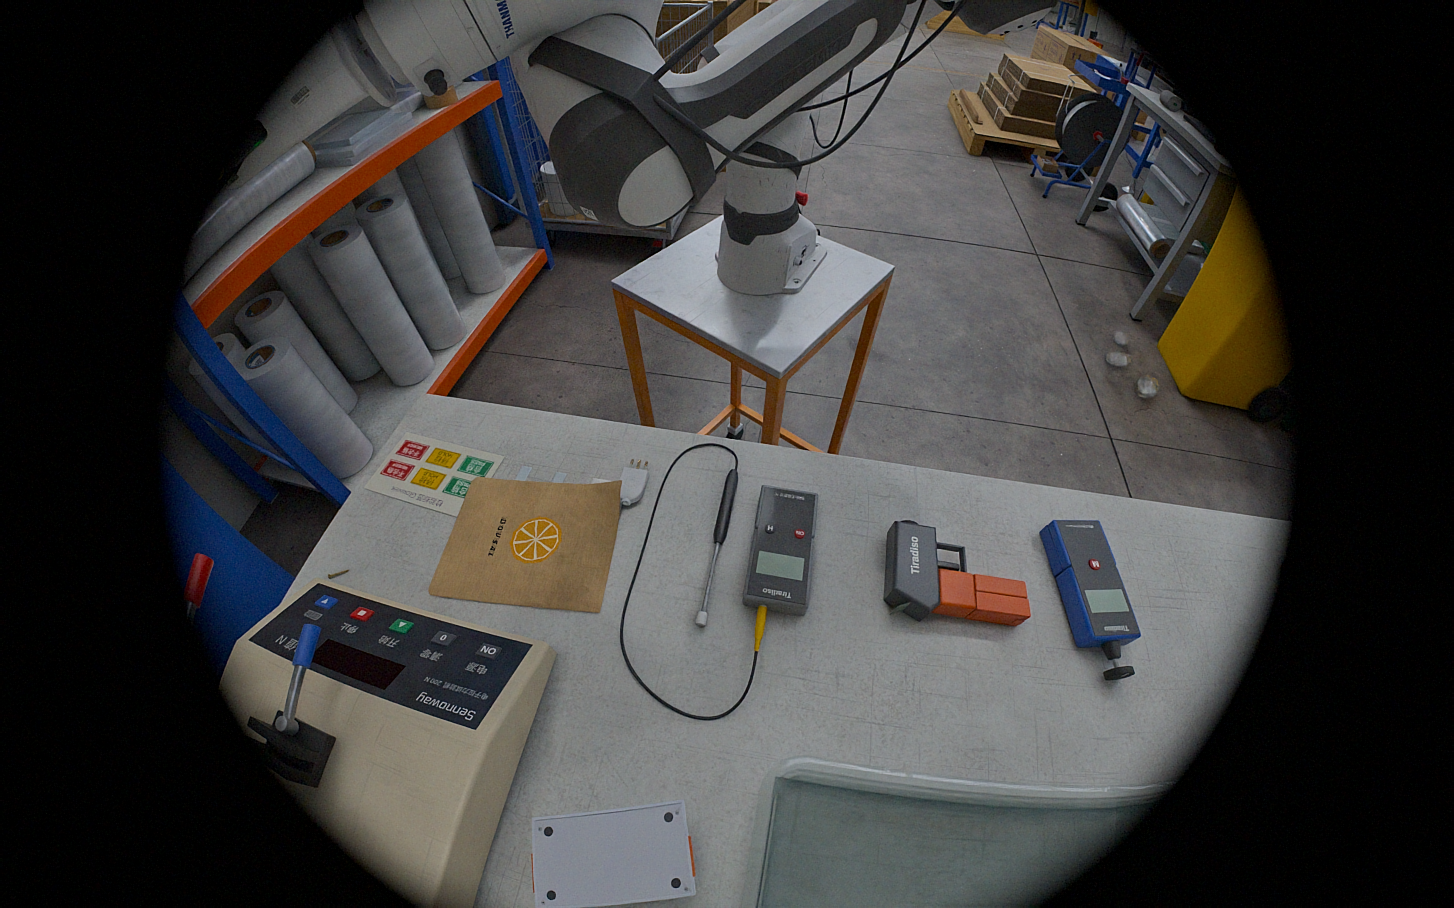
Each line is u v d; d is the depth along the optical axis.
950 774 0.431
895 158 3.250
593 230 2.315
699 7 2.353
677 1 2.344
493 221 2.620
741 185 0.724
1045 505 0.618
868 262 0.916
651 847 0.362
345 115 1.416
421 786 0.340
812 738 0.456
